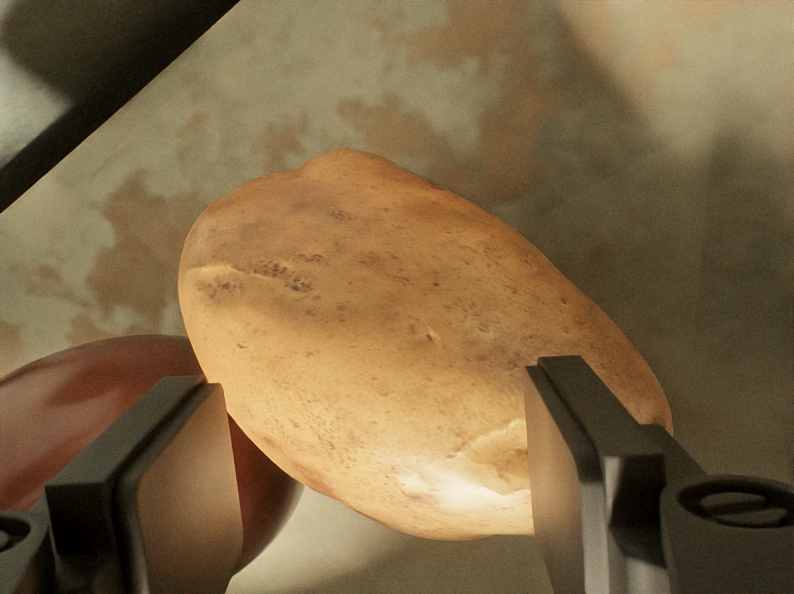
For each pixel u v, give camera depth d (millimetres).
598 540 78
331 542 265
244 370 164
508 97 202
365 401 154
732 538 64
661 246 197
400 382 153
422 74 210
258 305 162
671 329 202
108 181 261
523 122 202
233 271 167
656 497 76
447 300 157
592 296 208
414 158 217
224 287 168
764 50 178
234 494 116
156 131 248
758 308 192
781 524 67
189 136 244
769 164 183
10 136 280
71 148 313
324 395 156
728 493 72
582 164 199
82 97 278
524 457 155
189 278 174
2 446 172
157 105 245
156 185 254
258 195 181
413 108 213
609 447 77
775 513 68
